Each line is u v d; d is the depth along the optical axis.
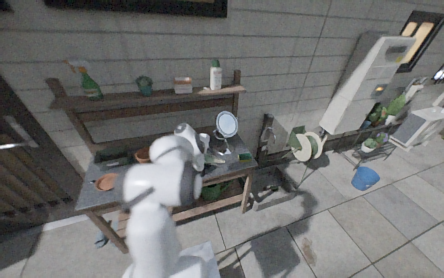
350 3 1.443
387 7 1.598
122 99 1.095
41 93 1.075
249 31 1.292
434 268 1.697
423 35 2.072
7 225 1.580
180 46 1.190
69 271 1.466
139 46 1.108
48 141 1.246
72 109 1.129
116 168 1.304
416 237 1.925
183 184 0.422
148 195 0.416
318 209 2.092
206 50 1.266
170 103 1.367
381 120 2.467
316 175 2.508
